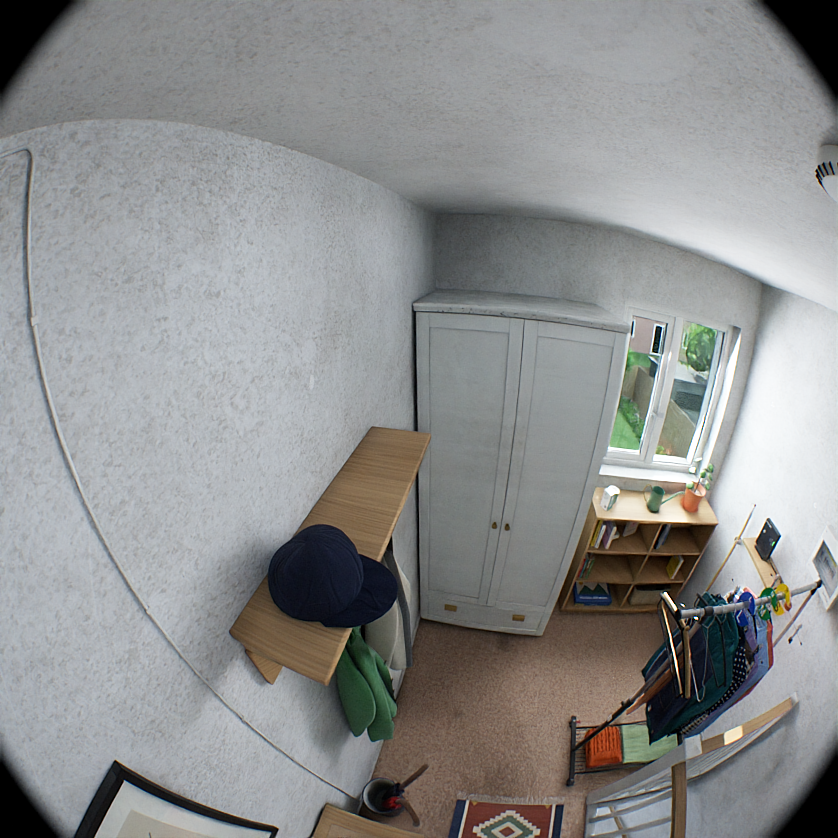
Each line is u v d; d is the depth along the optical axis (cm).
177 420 35.3
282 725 57.4
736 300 127.8
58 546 16.9
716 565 156.5
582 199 87.5
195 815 22.4
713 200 41.2
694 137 22.6
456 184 90.5
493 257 170.5
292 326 59.6
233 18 10.4
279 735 55.5
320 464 76.0
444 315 136.1
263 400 53.6
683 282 139.6
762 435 123.8
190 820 20.7
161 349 31.4
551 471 152.3
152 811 14.6
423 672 195.3
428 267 163.6
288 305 57.3
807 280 46.0
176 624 33.4
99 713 15.7
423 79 27.7
